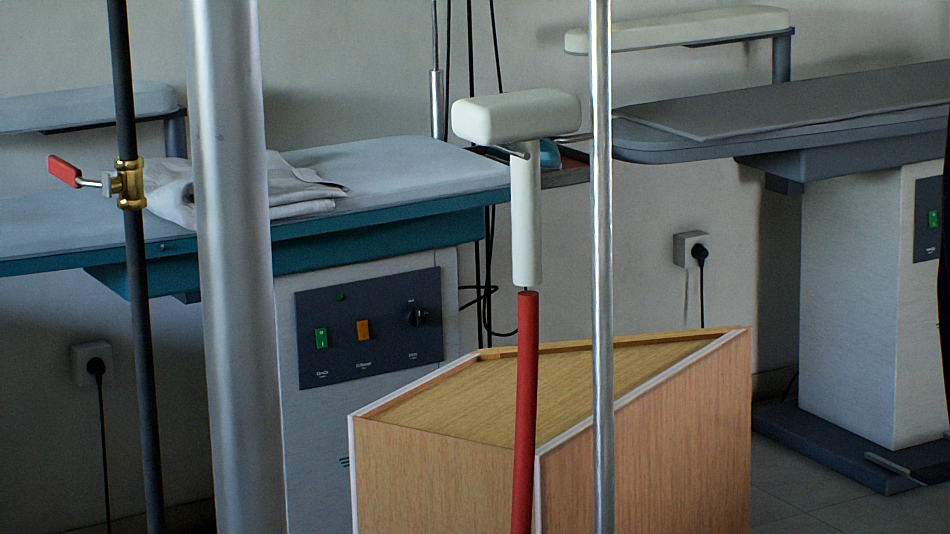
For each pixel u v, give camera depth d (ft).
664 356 9.747
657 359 9.707
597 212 6.806
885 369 15.673
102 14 13.735
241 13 5.257
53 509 14.395
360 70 14.790
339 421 13.238
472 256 15.631
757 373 17.290
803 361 16.575
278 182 12.688
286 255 12.695
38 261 11.800
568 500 8.739
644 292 16.523
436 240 13.207
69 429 14.314
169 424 14.689
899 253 15.315
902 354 15.565
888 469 15.413
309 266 12.793
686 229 16.586
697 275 16.751
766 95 15.216
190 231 12.104
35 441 14.208
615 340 9.916
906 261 15.365
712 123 14.347
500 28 15.288
